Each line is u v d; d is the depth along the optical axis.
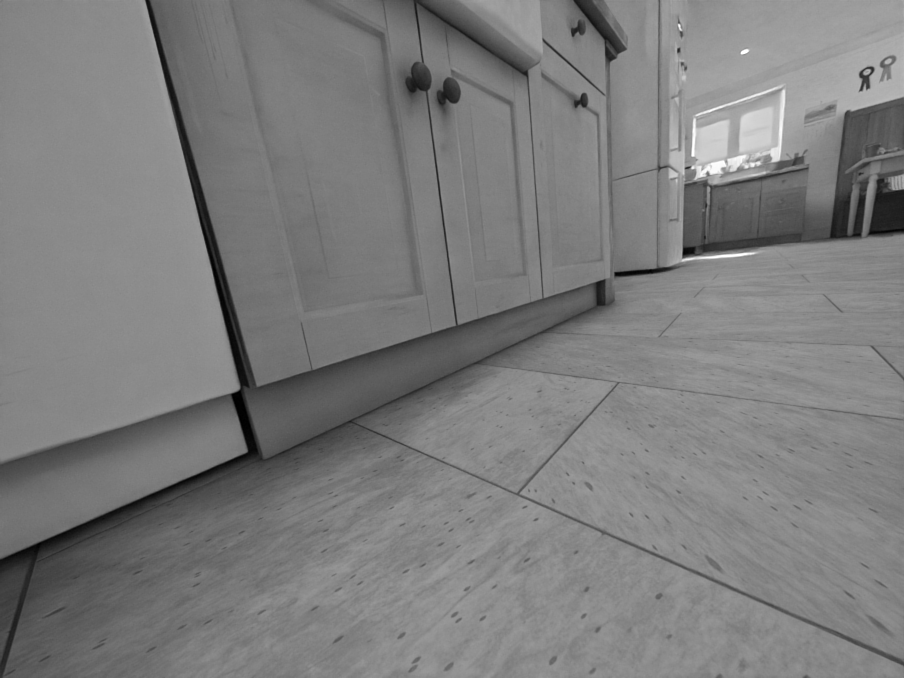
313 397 0.436
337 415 0.463
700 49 3.603
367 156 0.424
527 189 0.717
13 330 0.224
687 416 0.375
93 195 0.239
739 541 0.214
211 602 0.219
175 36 0.280
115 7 0.229
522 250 0.727
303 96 0.361
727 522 0.230
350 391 0.477
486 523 0.256
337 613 0.201
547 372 0.579
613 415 0.398
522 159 0.696
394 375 0.535
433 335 0.596
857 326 0.611
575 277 0.936
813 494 0.244
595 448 0.336
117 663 0.188
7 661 0.198
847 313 0.705
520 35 0.587
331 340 0.399
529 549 0.228
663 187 2.094
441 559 0.229
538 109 0.734
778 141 4.530
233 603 0.216
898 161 3.028
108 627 0.211
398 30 0.447
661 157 2.064
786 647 0.157
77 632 0.210
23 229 0.219
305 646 0.185
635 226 2.252
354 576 0.225
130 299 0.264
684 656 0.159
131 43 0.238
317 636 0.189
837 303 0.802
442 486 0.307
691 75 4.148
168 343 0.288
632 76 2.061
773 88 4.326
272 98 0.342
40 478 0.276
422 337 0.576
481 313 0.619
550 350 0.713
